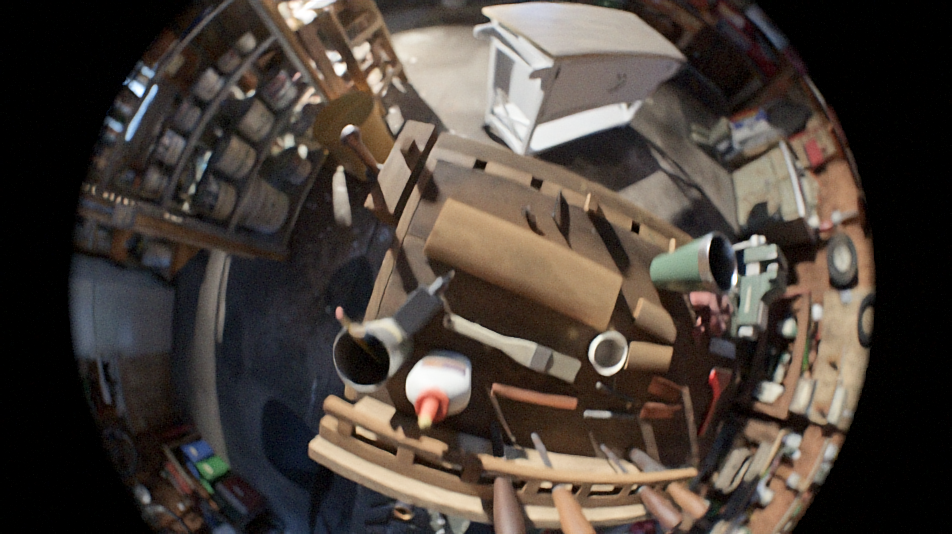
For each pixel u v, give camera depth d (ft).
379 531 1.639
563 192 1.249
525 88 2.496
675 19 2.311
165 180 1.062
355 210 4.147
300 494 3.723
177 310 4.041
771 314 2.464
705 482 3.106
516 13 1.617
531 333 1.202
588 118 3.746
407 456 0.689
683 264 0.904
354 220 4.134
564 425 1.167
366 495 1.681
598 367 1.091
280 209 3.569
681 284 0.954
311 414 3.894
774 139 1.860
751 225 3.362
